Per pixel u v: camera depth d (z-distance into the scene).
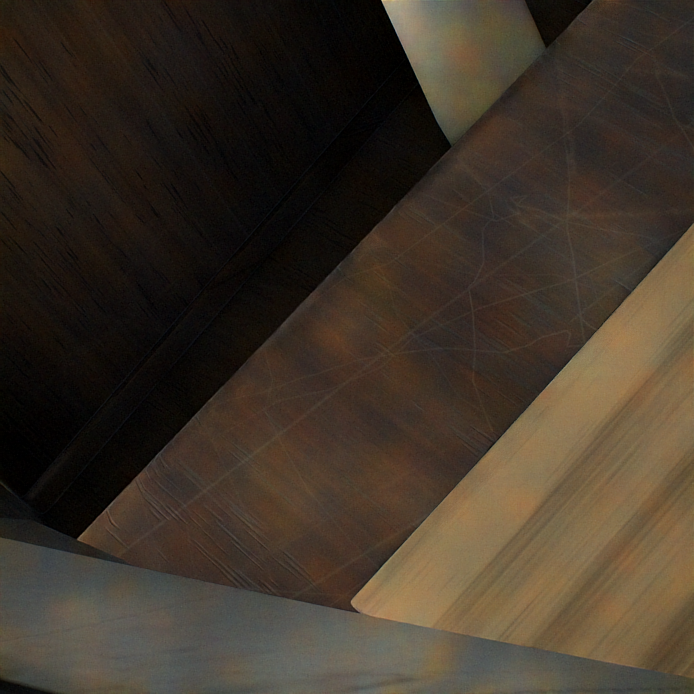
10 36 0.240
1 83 0.242
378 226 0.189
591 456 0.163
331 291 0.186
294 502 0.174
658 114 0.183
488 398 0.172
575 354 0.171
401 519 0.168
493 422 0.170
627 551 0.156
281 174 0.295
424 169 0.302
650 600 0.153
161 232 0.280
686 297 0.168
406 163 0.304
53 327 0.272
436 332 0.178
